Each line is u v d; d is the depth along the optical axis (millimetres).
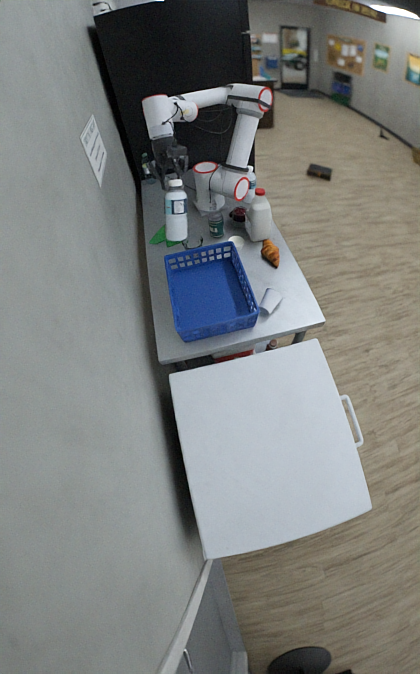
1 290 273
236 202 1311
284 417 832
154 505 601
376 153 3238
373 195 2646
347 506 652
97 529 318
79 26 572
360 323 1872
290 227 2439
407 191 2689
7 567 133
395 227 2353
